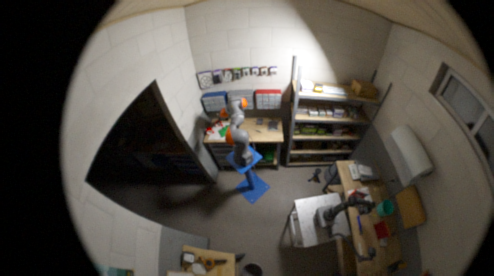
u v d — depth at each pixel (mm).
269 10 1034
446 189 642
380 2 509
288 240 1909
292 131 1958
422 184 954
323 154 2662
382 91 1555
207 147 2085
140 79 643
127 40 364
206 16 973
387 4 479
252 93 1796
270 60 1529
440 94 743
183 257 949
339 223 1365
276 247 1832
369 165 1665
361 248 1097
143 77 670
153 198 2041
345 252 1563
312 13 1062
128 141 1595
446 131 676
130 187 2048
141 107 1693
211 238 1814
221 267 1017
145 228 655
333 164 2436
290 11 1051
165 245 824
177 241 1024
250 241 1864
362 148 2166
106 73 303
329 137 2121
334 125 2114
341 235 943
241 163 1634
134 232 525
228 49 1359
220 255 1099
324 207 1318
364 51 1375
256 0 924
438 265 412
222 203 2212
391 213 1314
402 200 1070
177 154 1802
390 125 1482
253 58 1491
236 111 1421
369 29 1121
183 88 1302
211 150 2244
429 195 839
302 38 1314
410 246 892
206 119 2019
